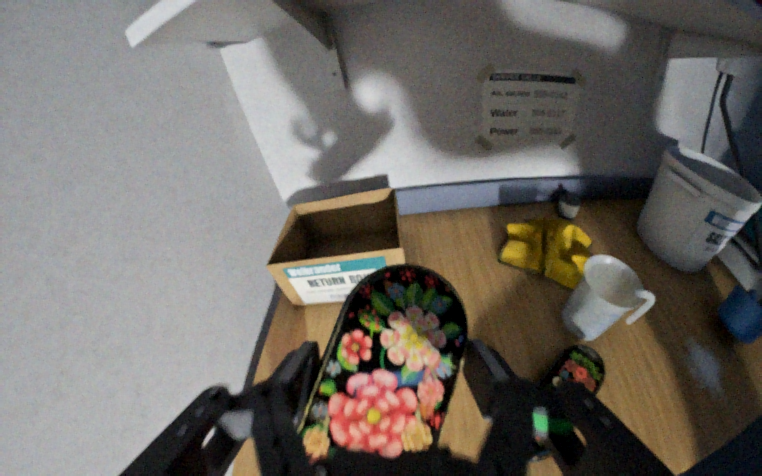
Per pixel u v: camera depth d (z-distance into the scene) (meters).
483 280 0.367
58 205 0.109
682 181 0.210
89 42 0.099
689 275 0.253
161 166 0.225
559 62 0.286
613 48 0.237
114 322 0.159
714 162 0.207
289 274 0.340
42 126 0.083
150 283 0.208
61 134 0.102
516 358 0.269
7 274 0.066
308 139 0.436
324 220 0.468
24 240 0.080
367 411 0.089
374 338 0.102
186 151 0.263
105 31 0.110
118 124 0.160
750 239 0.213
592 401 0.053
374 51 0.318
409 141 0.434
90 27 0.092
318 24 0.253
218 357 0.296
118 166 0.168
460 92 0.358
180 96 0.239
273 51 0.312
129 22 0.132
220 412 0.062
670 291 0.252
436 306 0.107
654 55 0.213
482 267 0.386
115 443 0.122
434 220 0.498
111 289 0.161
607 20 0.206
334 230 0.486
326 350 0.102
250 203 0.417
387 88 0.363
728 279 0.208
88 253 0.139
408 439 0.084
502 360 0.093
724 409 0.106
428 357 0.098
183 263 0.260
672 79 0.227
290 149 0.451
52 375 0.088
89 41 0.098
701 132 0.272
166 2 0.094
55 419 0.078
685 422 0.130
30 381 0.069
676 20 0.112
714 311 0.192
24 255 0.080
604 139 0.368
